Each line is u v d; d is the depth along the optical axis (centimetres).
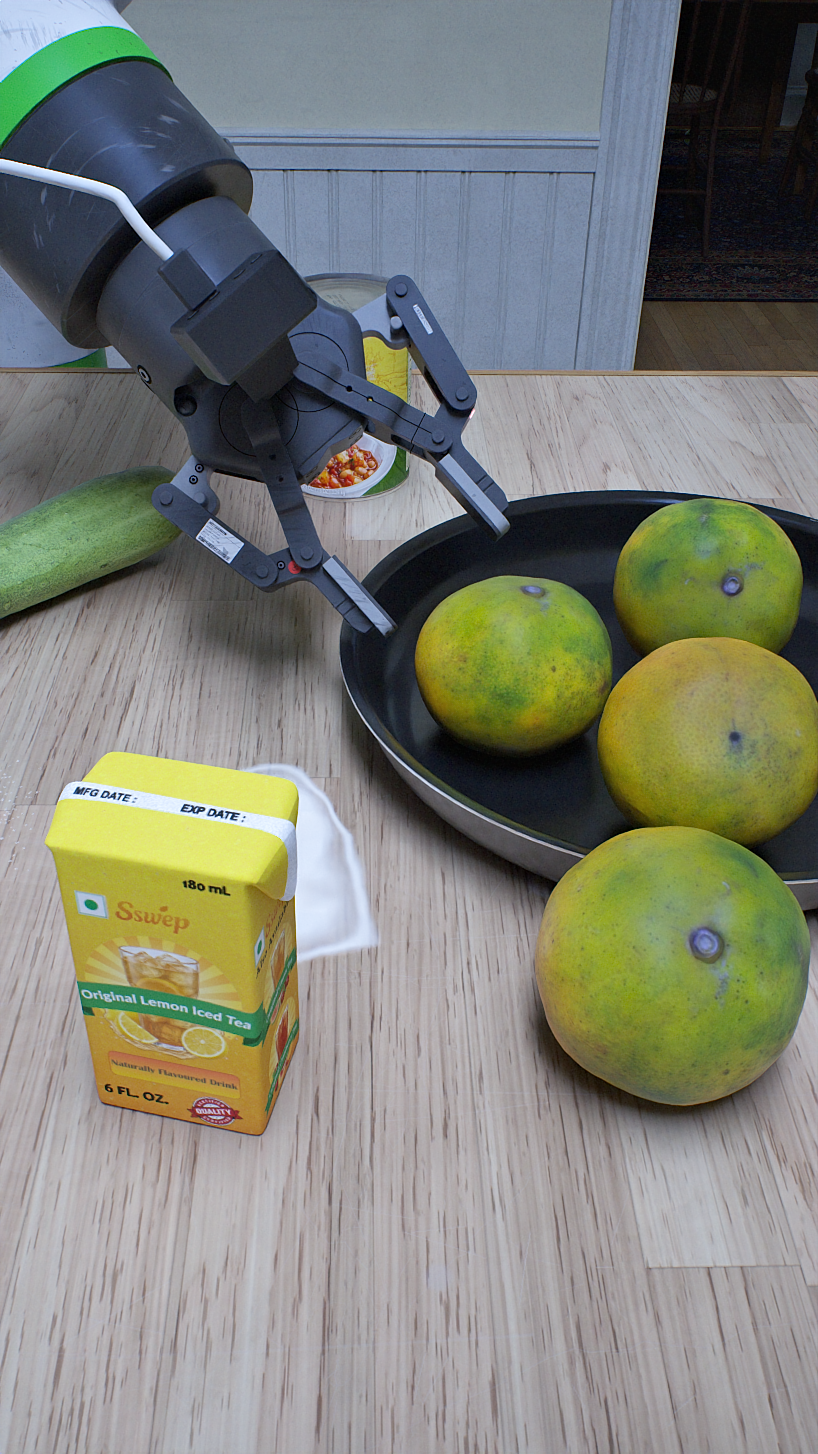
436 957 42.0
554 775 49.7
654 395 81.9
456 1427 30.0
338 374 48.5
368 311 49.8
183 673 55.3
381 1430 29.9
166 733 51.8
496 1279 33.0
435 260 185.4
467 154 176.2
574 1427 30.0
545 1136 36.5
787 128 582.0
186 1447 29.5
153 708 53.2
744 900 34.3
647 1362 31.3
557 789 49.0
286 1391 30.6
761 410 80.2
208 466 49.8
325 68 170.2
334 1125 36.7
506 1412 30.2
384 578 55.2
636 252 185.2
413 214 181.4
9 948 42.1
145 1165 35.5
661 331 359.4
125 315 47.6
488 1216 34.4
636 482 71.5
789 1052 39.1
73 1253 33.4
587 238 184.4
